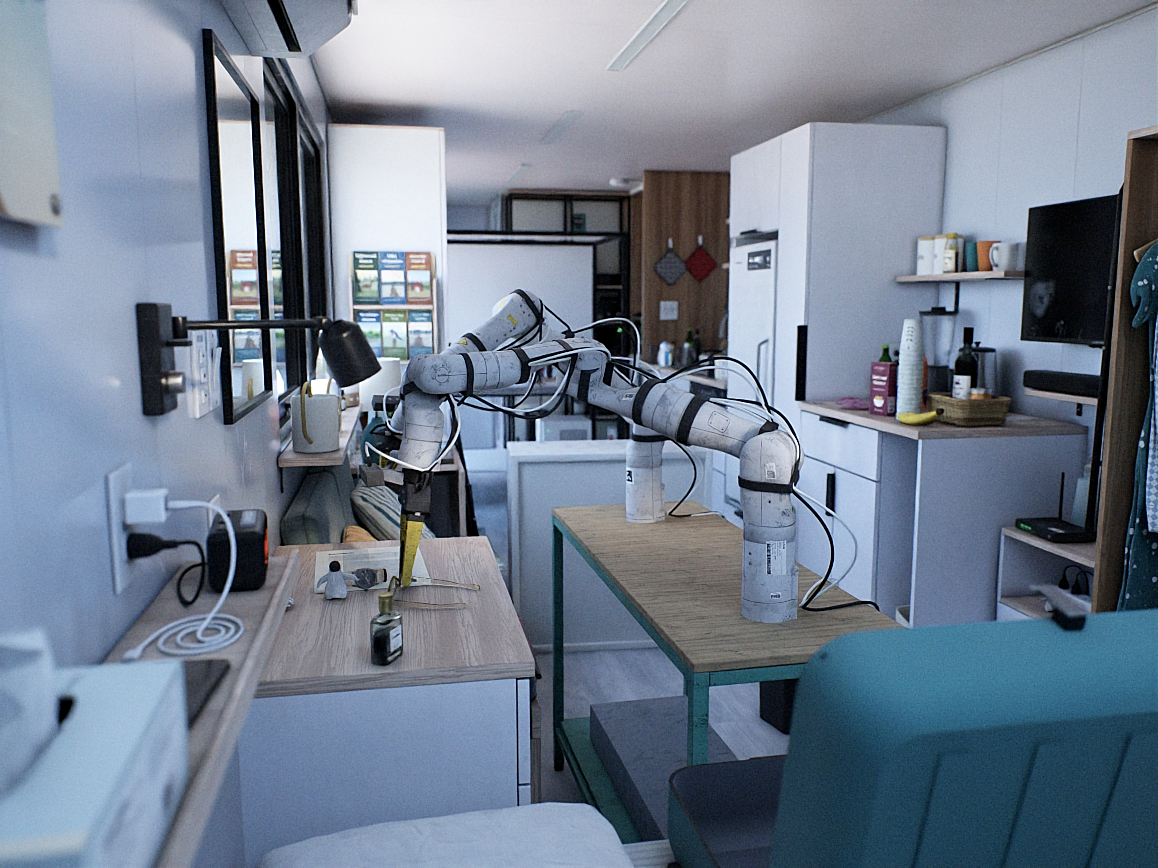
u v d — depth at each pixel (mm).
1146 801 802
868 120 4322
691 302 6170
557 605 2604
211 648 857
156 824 536
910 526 3221
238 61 1697
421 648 1417
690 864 1132
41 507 714
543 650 3579
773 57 3259
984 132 3478
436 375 1631
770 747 2816
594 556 2102
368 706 1330
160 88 1119
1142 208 2161
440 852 1051
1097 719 753
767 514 1625
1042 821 786
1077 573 3006
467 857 1043
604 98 3907
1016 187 3308
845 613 1701
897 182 3698
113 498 874
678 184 6046
